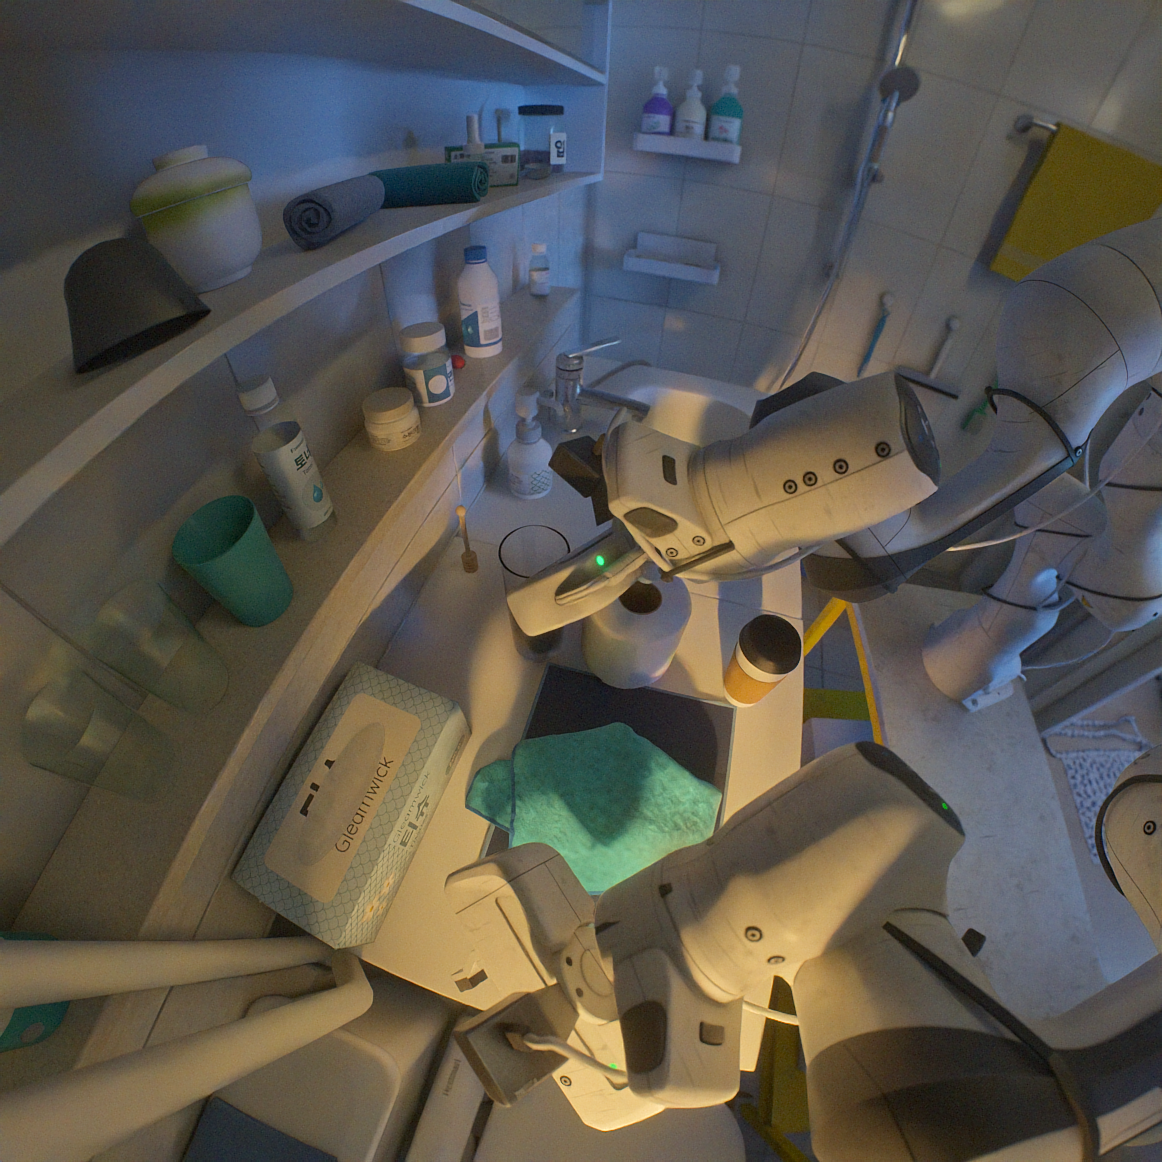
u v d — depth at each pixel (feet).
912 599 2.503
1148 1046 0.214
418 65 1.137
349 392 1.627
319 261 0.774
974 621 1.889
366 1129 0.830
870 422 0.655
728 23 2.102
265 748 1.121
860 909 0.474
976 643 1.869
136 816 0.815
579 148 2.090
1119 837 0.488
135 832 0.791
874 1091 0.308
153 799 0.849
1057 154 1.766
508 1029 0.519
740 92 2.499
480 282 1.839
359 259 0.806
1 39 0.271
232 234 0.657
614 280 4.206
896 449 0.640
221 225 0.628
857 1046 0.375
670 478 0.883
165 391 0.513
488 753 1.502
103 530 0.823
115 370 0.507
